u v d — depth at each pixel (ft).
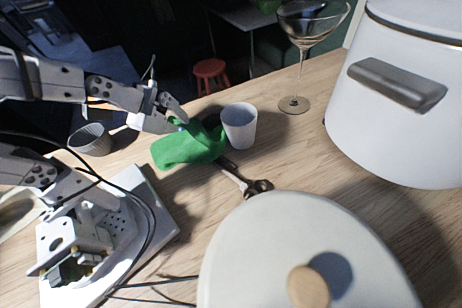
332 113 0.919
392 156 0.697
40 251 0.529
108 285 0.658
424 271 0.622
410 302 0.288
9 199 0.917
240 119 1.090
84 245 0.553
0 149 0.457
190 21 7.116
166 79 7.594
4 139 4.486
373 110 0.669
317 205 0.403
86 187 0.609
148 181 0.977
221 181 0.949
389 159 0.714
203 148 1.091
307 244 0.346
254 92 1.446
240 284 0.323
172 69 8.117
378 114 0.658
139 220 0.805
